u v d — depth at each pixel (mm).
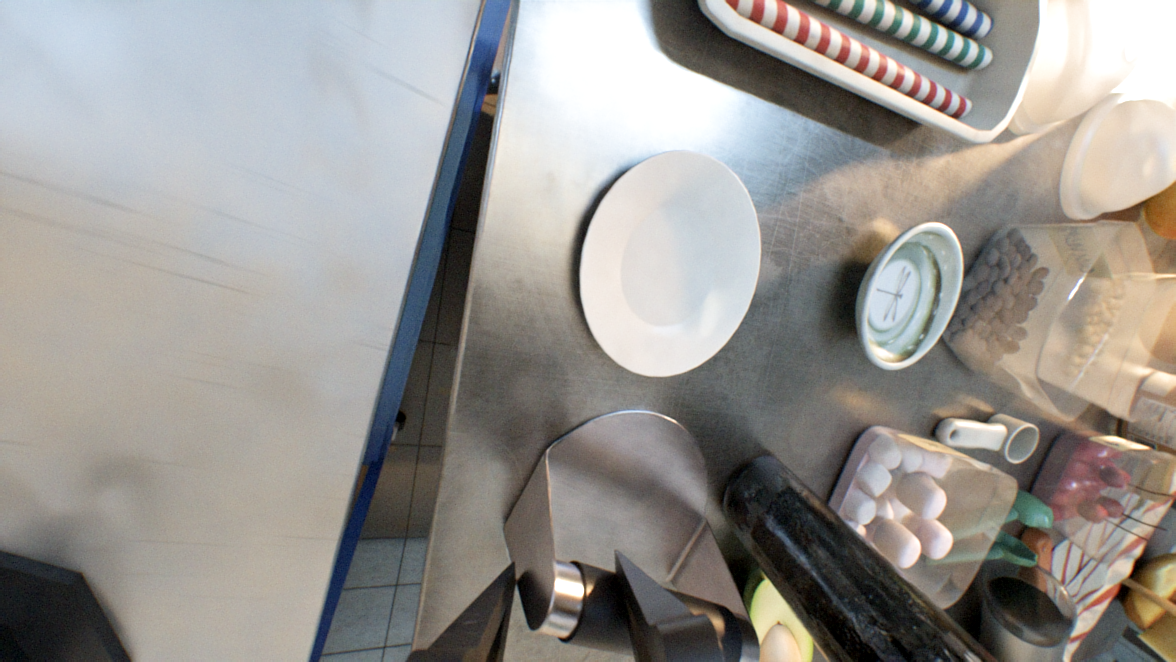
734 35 171
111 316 240
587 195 196
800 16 192
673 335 225
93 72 211
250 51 229
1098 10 232
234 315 259
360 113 253
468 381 201
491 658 153
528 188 186
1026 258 313
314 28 235
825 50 204
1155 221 342
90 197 223
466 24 259
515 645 257
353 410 299
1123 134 287
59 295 230
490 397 207
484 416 209
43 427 243
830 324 273
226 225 246
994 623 426
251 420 278
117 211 228
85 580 271
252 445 283
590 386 225
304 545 313
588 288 195
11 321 226
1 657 251
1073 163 305
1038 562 449
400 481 1126
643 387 237
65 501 256
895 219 267
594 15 176
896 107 207
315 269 267
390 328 292
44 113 210
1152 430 428
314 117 246
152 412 259
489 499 223
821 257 255
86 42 208
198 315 253
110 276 235
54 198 219
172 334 251
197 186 237
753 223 215
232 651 317
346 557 649
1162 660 1123
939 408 342
